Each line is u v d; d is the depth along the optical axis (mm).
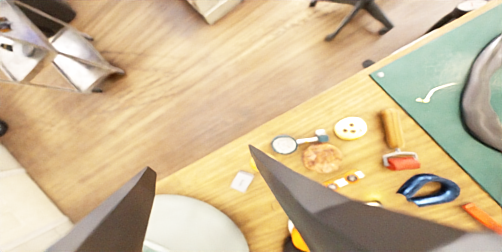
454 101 265
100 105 1449
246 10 1126
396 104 284
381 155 299
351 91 294
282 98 1161
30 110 1604
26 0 1127
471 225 288
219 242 288
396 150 279
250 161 338
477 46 251
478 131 256
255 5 1112
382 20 929
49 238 1519
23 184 1648
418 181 286
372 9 920
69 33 1231
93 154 1535
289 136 298
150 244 228
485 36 248
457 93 263
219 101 1247
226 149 352
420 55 265
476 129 257
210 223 316
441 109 270
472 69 252
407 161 268
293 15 1080
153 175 82
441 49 260
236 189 360
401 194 297
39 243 1455
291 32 1094
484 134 254
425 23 959
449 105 267
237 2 1113
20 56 899
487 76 247
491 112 250
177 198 366
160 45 1273
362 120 289
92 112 1473
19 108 1626
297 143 297
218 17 1152
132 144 1441
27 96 1587
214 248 270
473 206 271
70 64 1267
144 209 69
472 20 248
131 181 69
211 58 1214
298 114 316
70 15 1341
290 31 1095
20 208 1520
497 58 242
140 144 1426
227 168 357
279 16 1094
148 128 1390
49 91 1530
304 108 312
